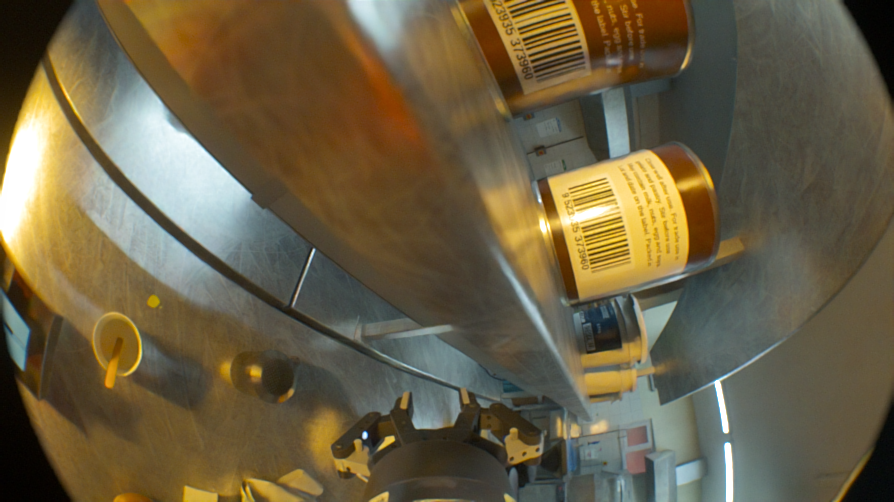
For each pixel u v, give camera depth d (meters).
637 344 0.388
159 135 0.226
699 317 0.499
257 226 0.395
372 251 0.051
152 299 0.205
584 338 0.431
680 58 0.092
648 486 2.659
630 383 0.508
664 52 0.091
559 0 0.083
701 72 1.483
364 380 0.531
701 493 2.089
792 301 0.173
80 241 0.107
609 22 0.084
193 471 0.166
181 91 0.138
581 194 0.159
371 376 0.553
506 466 0.134
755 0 0.075
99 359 0.090
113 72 0.113
